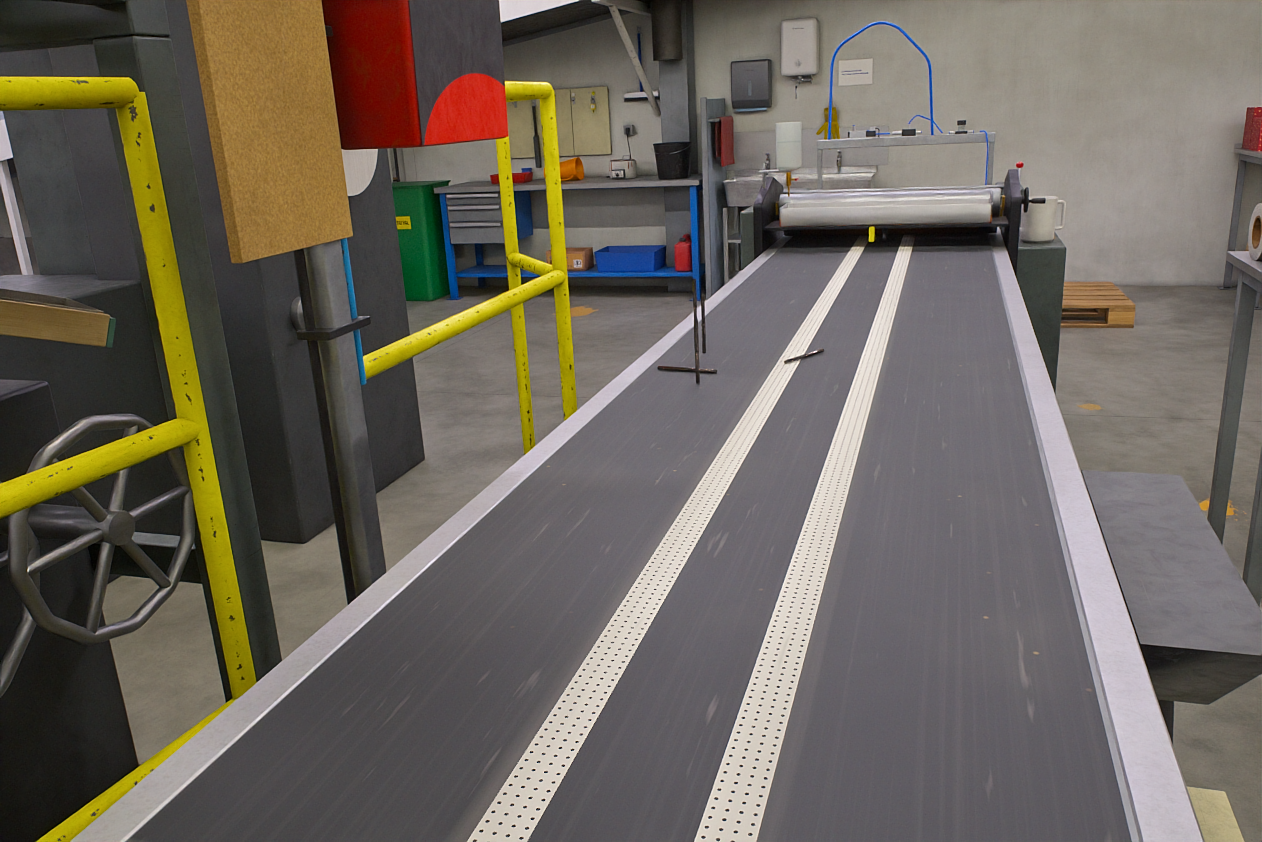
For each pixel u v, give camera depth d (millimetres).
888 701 805
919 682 829
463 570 1080
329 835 688
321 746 788
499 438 4588
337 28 1538
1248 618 922
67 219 3575
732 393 1684
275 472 3477
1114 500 1198
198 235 1807
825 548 1085
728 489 1266
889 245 3239
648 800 706
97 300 3218
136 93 1402
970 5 6981
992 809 678
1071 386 4895
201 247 1815
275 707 844
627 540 1133
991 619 921
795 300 2435
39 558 1572
